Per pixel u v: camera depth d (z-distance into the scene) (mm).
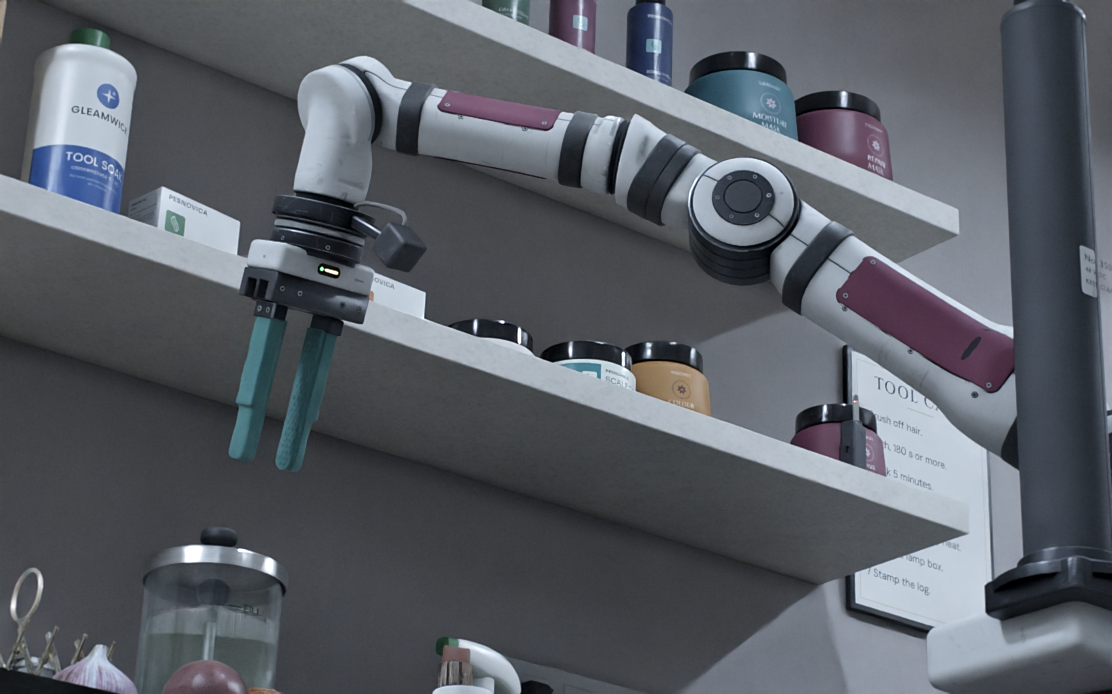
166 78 2458
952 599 2884
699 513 2589
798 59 3032
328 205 1738
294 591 2360
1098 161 3329
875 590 2813
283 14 2398
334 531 2409
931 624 2850
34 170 2182
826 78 3052
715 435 2438
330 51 2455
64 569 2224
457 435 2426
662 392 2510
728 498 2548
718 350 2796
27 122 2346
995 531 2978
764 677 2684
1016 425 1616
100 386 2304
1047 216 1572
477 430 2413
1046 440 1513
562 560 2567
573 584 2566
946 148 3148
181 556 2055
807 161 2643
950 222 2752
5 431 2231
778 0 3044
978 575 2923
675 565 2658
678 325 2771
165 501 2307
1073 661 1479
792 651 2720
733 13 2987
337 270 1760
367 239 2545
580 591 2569
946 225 2747
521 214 2682
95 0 2389
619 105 2528
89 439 2280
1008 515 3001
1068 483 1498
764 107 2700
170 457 2325
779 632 2718
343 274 1764
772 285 2881
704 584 2674
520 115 1742
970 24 3256
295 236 1742
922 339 1648
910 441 2925
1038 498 1503
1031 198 1582
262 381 1743
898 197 2713
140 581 2265
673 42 2909
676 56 2905
